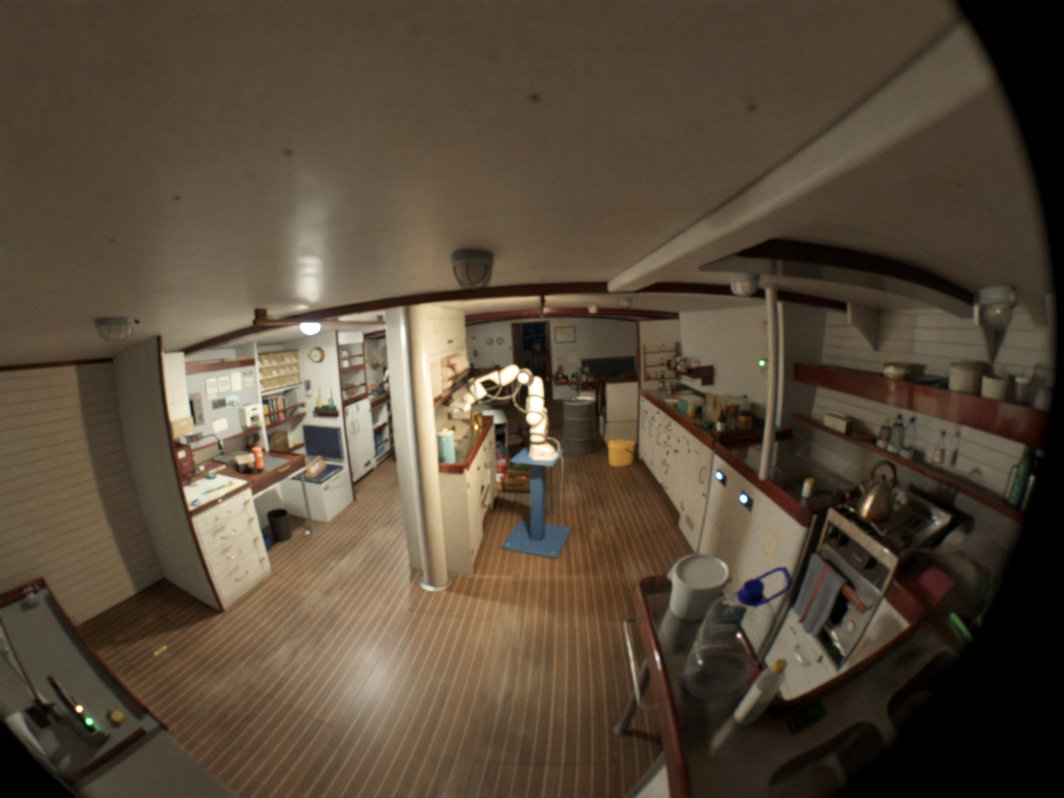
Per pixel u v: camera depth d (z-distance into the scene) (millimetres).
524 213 627
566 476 4018
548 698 1138
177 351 2392
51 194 230
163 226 452
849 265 576
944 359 613
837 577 624
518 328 10838
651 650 630
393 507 3523
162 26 120
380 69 228
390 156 382
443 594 2110
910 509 512
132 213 371
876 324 1210
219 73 188
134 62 137
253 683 1116
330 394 3680
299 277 1070
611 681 1162
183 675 983
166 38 131
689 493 2380
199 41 148
